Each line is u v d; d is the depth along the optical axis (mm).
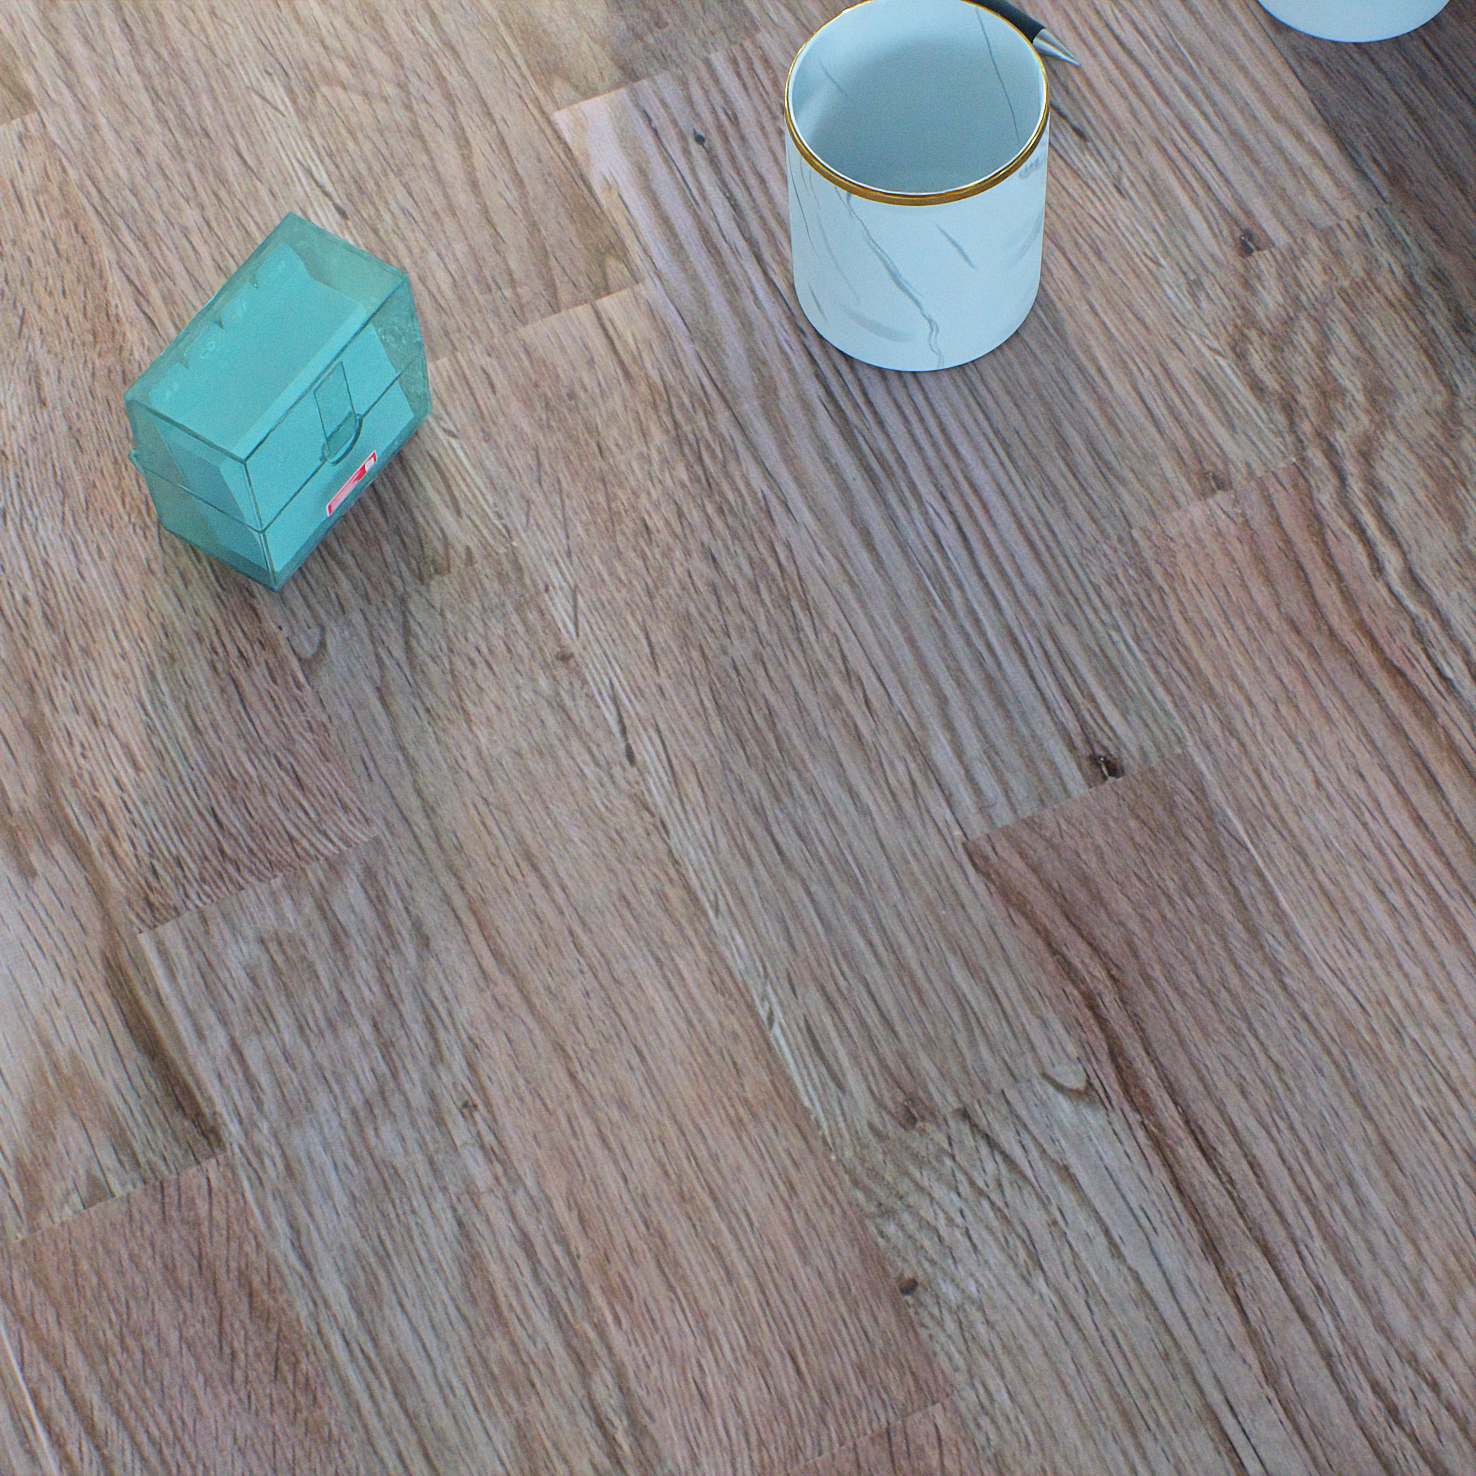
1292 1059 1185
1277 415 1305
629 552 1287
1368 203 1348
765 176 1364
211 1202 1175
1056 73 1382
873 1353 1143
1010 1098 1182
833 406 1314
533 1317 1153
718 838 1232
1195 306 1329
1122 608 1269
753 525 1291
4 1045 1205
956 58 1299
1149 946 1206
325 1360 1148
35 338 1341
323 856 1234
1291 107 1371
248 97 1391
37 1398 1146
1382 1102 1177
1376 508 1285
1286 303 1328
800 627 1270
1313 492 1289
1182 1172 1168
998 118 1310
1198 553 1278
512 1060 1195
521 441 1312
